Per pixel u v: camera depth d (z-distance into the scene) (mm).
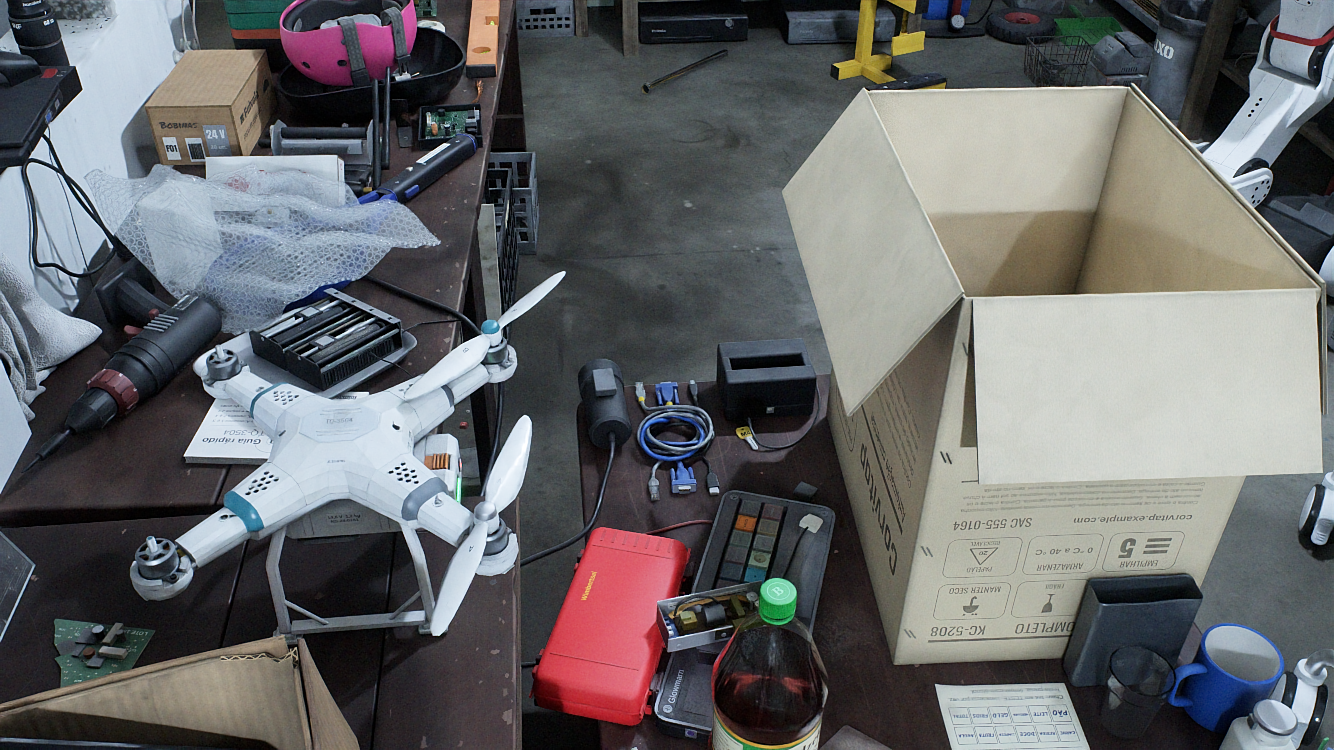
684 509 1521
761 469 1586
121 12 1728
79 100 1553
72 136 1523
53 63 1525
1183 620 1232
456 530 894
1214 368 1023
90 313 1412
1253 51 4006
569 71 4140
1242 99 3968
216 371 1048
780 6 4445
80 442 1216
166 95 1709
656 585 1342
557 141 3675
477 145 1758
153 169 1827
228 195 1578
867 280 1167
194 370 1284
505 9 2292
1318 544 2194
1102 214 1475
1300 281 1057
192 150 1723
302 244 1500
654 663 1273
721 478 1570
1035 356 1014
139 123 1777
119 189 1678
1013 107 1401
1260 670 1247
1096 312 1019
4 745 630
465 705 944
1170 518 1196
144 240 1501
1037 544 1208
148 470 1181
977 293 1563
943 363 1079
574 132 3729
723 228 3229
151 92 1839
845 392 1112
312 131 1682
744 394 1637
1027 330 1015
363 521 976
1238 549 2230
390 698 949
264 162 1579
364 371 1304
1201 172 1228
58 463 1189
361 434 947
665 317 2868
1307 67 2726
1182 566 1240
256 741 736
